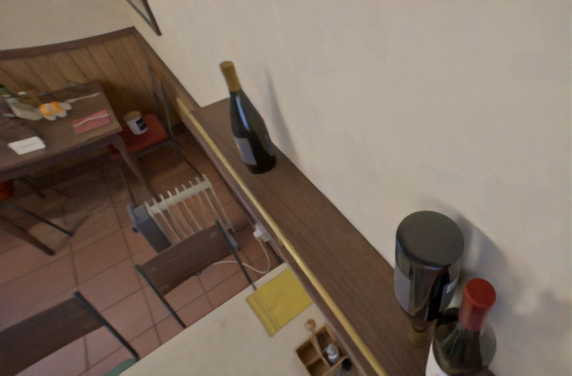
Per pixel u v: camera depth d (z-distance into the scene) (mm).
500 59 291
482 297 346
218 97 1360
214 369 1193
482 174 372
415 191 499
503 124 319
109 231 2579
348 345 602
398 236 422
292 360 1202
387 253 698
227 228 2349
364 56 445
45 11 2429
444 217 469
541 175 312
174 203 1956
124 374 1202
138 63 2883
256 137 840
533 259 371
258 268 2300
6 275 2383
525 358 471
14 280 2350
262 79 824
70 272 2352
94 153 3011
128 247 2471
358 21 422
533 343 440
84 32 2579
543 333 415
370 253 729
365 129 533
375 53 424
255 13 670
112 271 2337
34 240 2334
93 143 2241
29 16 2407
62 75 2627
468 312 361
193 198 2779
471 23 298
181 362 1214
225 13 813
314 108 656
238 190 878
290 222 797
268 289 1390
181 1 1107
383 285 677
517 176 335
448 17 314
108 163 3109
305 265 650
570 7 232
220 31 915
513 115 306
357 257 723
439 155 415
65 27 2512
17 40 2432
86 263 2394
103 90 2603
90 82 2679
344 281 687
